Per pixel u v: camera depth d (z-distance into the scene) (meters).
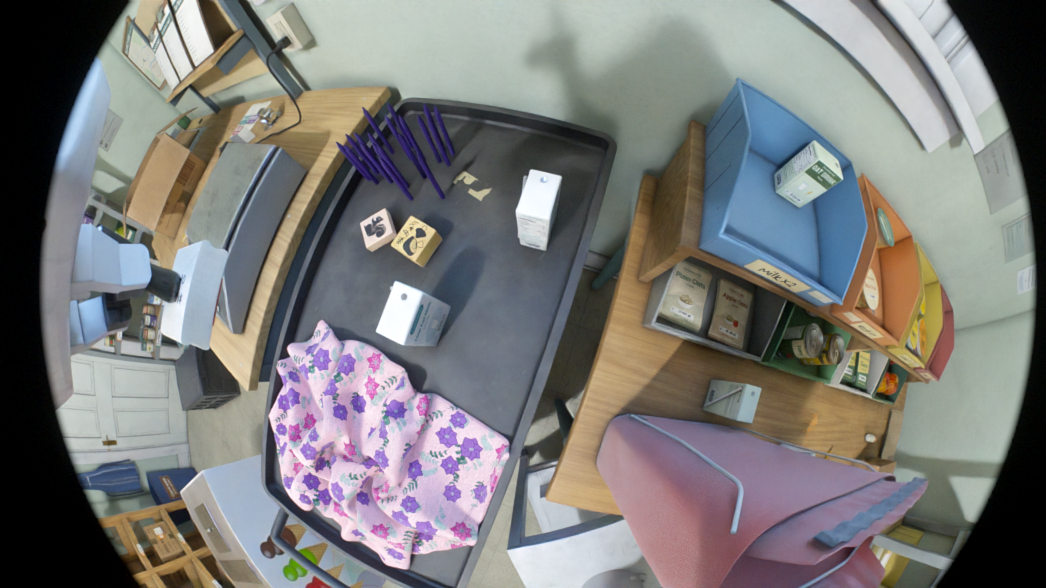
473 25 0.324
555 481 0.412
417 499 0.281
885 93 0.109
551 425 1.122
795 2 0.106
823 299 0.264
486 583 0.909
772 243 0.304
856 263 0.221
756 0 0.143
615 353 0.461
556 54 0.355
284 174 0.360
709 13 0.197
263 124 0.472
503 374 0.367
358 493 0.286
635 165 0.562
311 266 0.377
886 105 0.121
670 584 0.116
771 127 0.279
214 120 0.526
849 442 0.391
